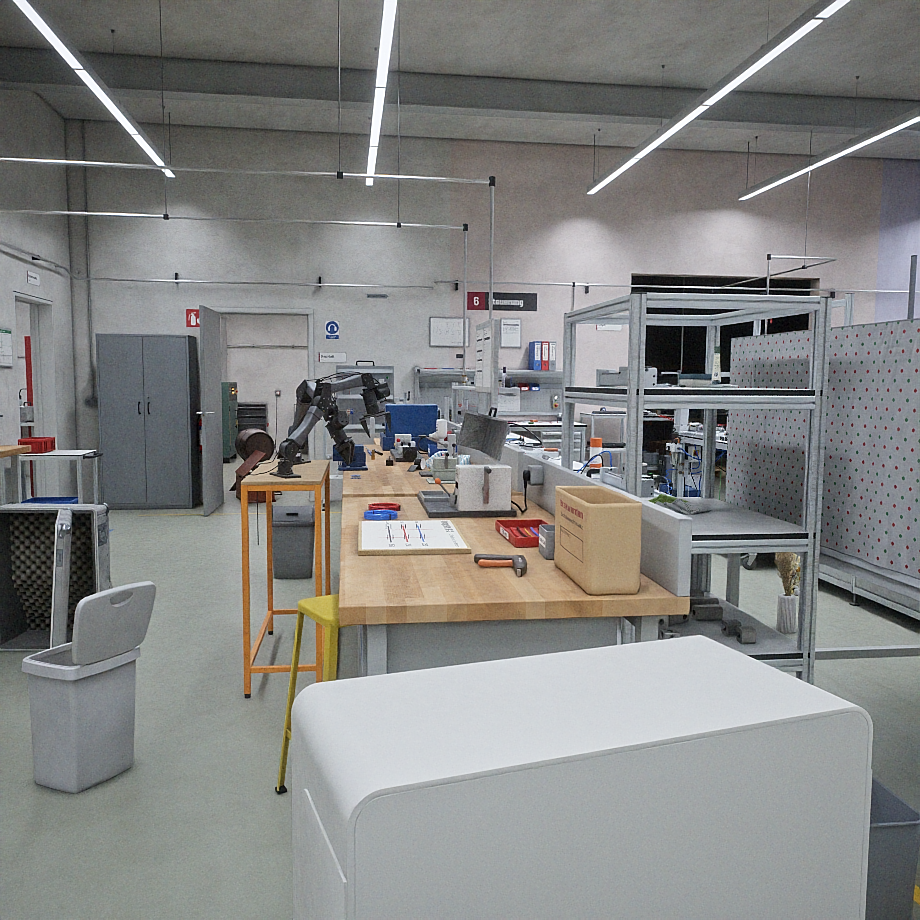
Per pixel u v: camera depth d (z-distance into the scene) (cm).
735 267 980.1
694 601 307.2
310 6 599.6
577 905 111.4
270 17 618.4
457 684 133.7
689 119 655.8
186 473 872.3
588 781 110.2
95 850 243.2
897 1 586.9
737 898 121.4
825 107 779.5
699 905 118.9
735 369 341.1
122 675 286.4
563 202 945.1
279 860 238.5
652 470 1275.8
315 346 922.3
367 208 916.1
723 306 248.5
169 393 862.4
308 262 912.9
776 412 309.4
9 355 717.0
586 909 111.9
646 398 247.9
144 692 364.6
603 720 120.0
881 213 998.6
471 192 929.9
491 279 465.9
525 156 934.4
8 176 721.6
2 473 688.7
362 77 720.2
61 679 269.3
